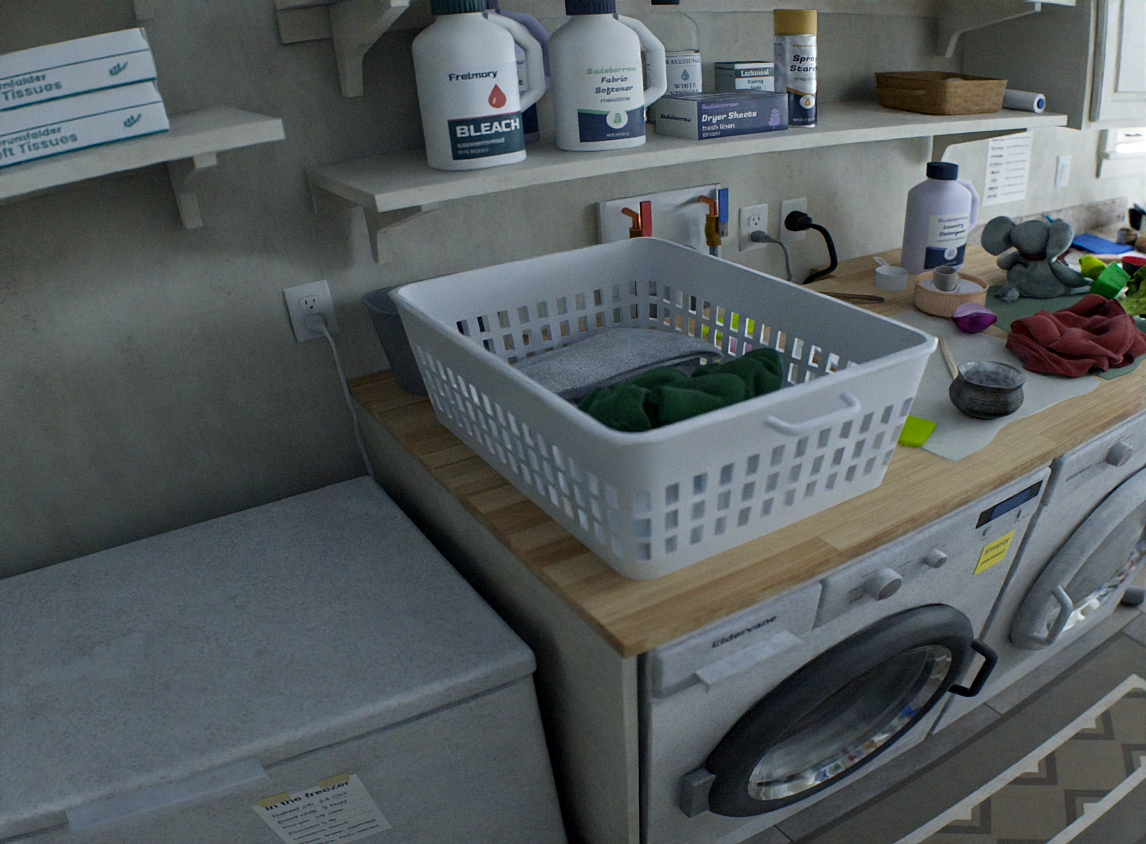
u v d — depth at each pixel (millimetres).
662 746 1027
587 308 1347
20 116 740
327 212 1247
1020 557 1299
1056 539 1345
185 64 1039
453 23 970
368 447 1515
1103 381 1280
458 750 1062
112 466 1306
